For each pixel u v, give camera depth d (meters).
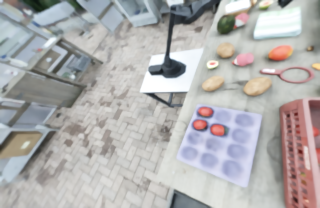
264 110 0.402
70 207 1.311
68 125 1.966
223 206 0.332
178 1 1.982
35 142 1.775
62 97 1.990
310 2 0.530
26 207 1.516
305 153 0.253
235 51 0.550
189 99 0.520
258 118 0.372
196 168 0.395
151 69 0.816
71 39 3.937
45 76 2.023
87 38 3.461
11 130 1.519
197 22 2.013
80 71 2.230
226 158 0.355
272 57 0.445
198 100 0.503
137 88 1.795
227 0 0.741
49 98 1.842
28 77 1.597
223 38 0.612
